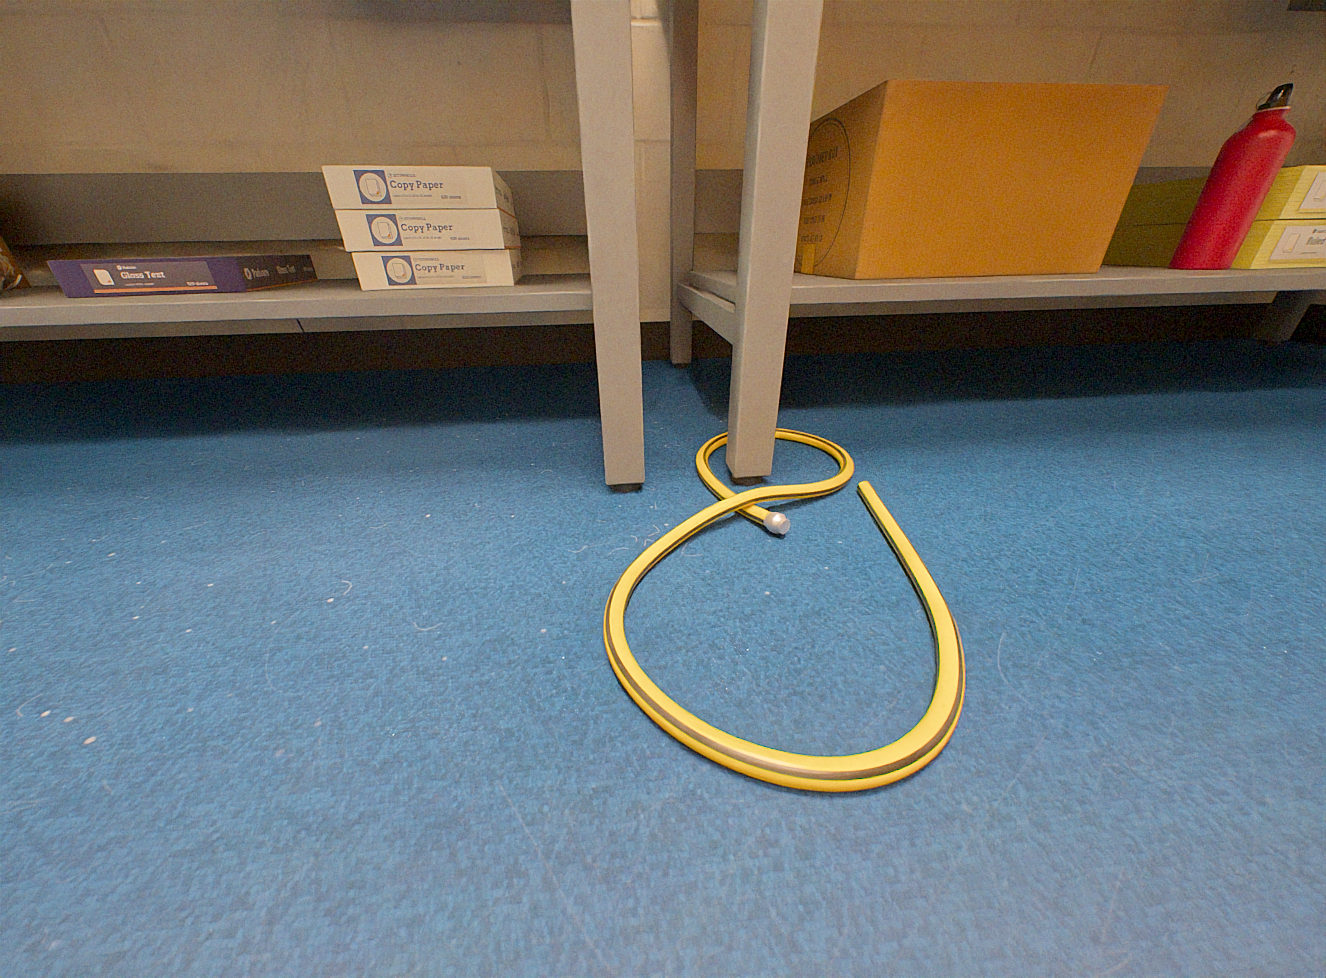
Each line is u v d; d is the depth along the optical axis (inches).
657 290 45.14
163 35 34.03
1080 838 9.17
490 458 26.24
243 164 37.85
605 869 8.84
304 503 21.90
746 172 17.66
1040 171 25.76
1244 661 12.91
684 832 9.38
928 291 25.05
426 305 23.12
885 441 27.52
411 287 26.52
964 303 48.45
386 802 9.98
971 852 8.99
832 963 7.64
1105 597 15.29
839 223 28.28
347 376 43.95
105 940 8.04
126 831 9.56
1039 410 32.03
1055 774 10.27
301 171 38.40
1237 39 40.11
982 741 10.98
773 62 15.22
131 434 30.71
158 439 29.80
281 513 21.10
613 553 17.93
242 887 8.68
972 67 39.31
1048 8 37.97
